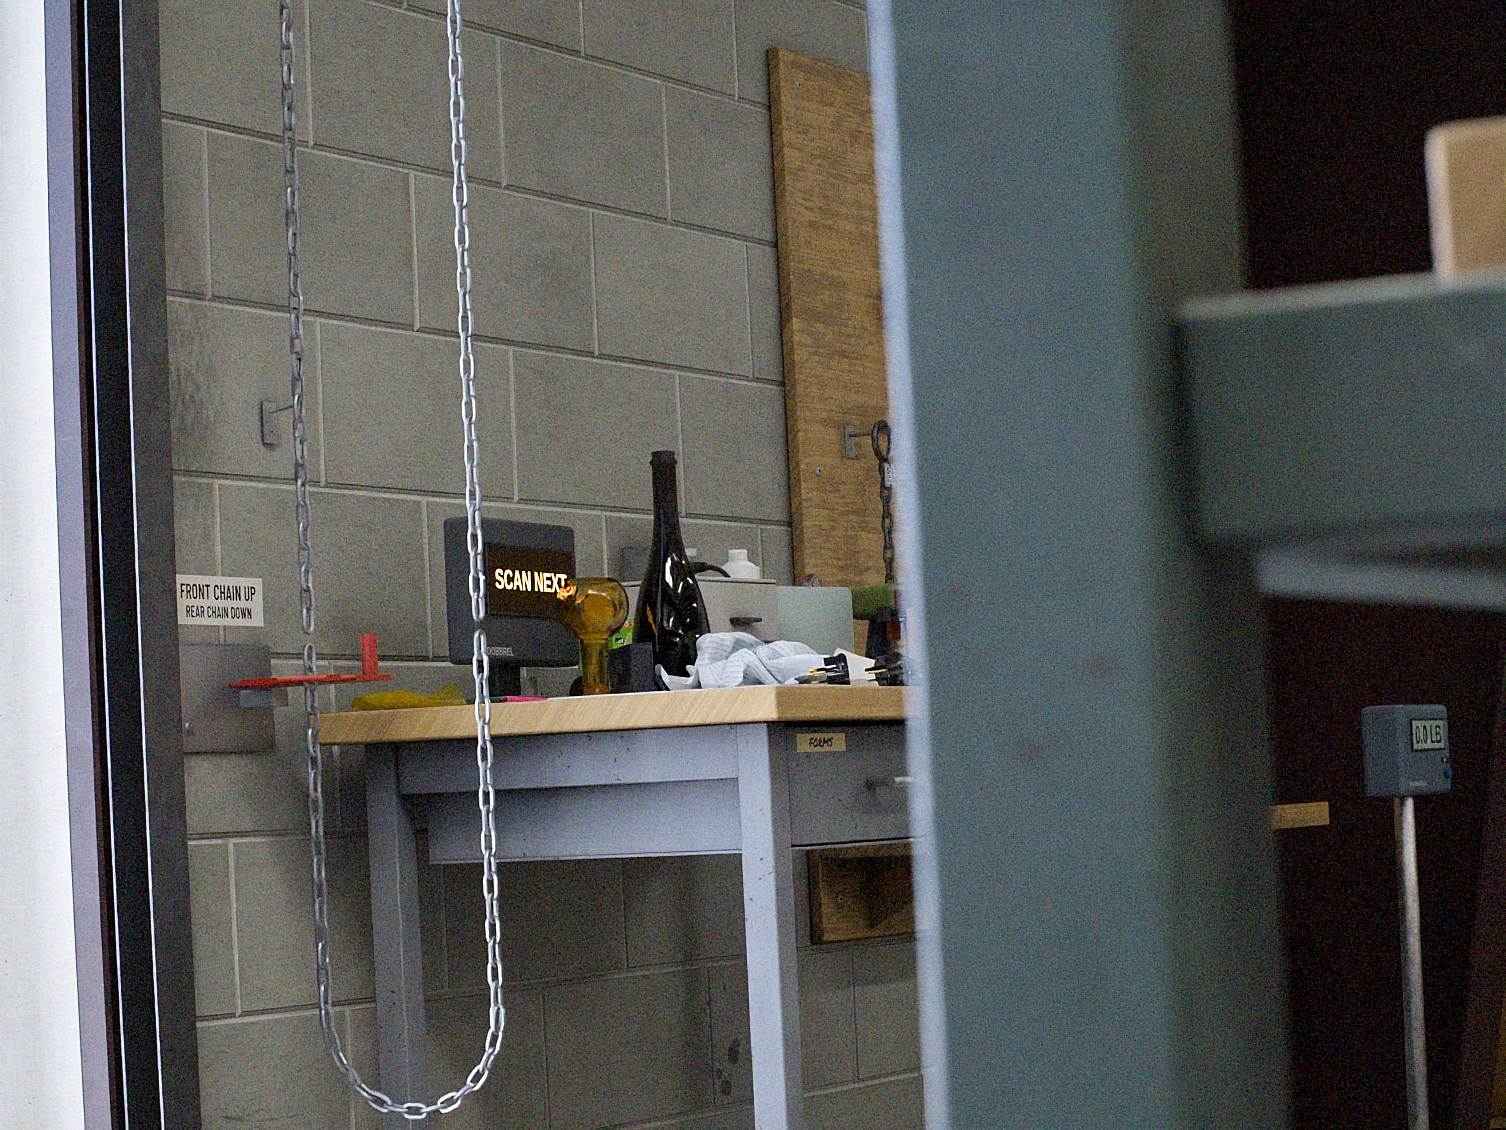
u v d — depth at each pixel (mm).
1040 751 512
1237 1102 514
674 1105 4804
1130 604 506
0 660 3903
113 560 3858
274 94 4207
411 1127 4095
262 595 4119
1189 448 514
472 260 4541
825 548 5238
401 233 4411
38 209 3899
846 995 5235
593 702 3935
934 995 519
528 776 4042
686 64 5041
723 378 5072
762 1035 3877
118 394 3885
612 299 4823
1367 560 578
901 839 4151
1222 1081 510
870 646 4731
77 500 3858
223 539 4064
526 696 4157
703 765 3933
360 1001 4225
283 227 4204
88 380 3869
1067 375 512
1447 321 495
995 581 516
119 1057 3824
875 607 4696
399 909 4112
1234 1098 513
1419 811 6527
